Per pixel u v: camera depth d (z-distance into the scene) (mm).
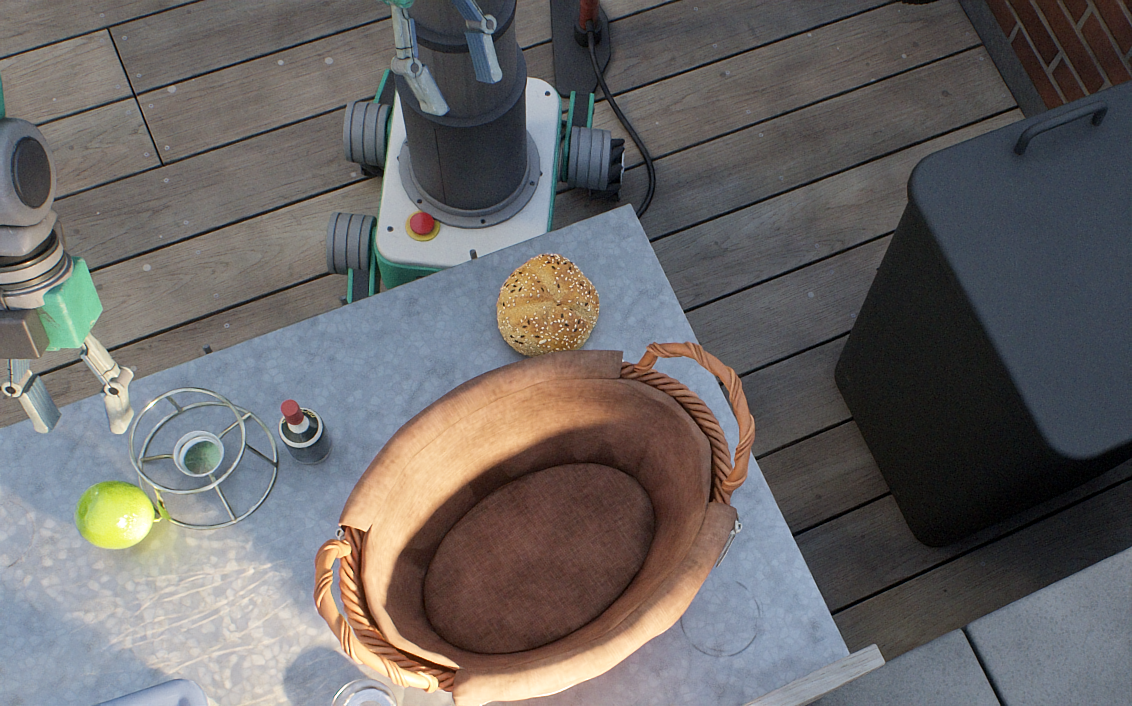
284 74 2224
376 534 998
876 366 1966
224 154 2168
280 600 1109
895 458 2053
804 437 2161
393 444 991
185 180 2147
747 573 1167
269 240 2135
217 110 2189
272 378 1163
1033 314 1560
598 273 1232
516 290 1165
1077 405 1533
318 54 2243
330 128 2206
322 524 1132
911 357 1820
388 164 1761
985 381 1623
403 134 1775
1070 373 1544
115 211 2116
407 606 1064
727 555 1169
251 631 1099
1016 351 1543
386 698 1097
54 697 1064
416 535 1072
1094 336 1562
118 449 1128
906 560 2116
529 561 1129
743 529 1178
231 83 2207
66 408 1132
